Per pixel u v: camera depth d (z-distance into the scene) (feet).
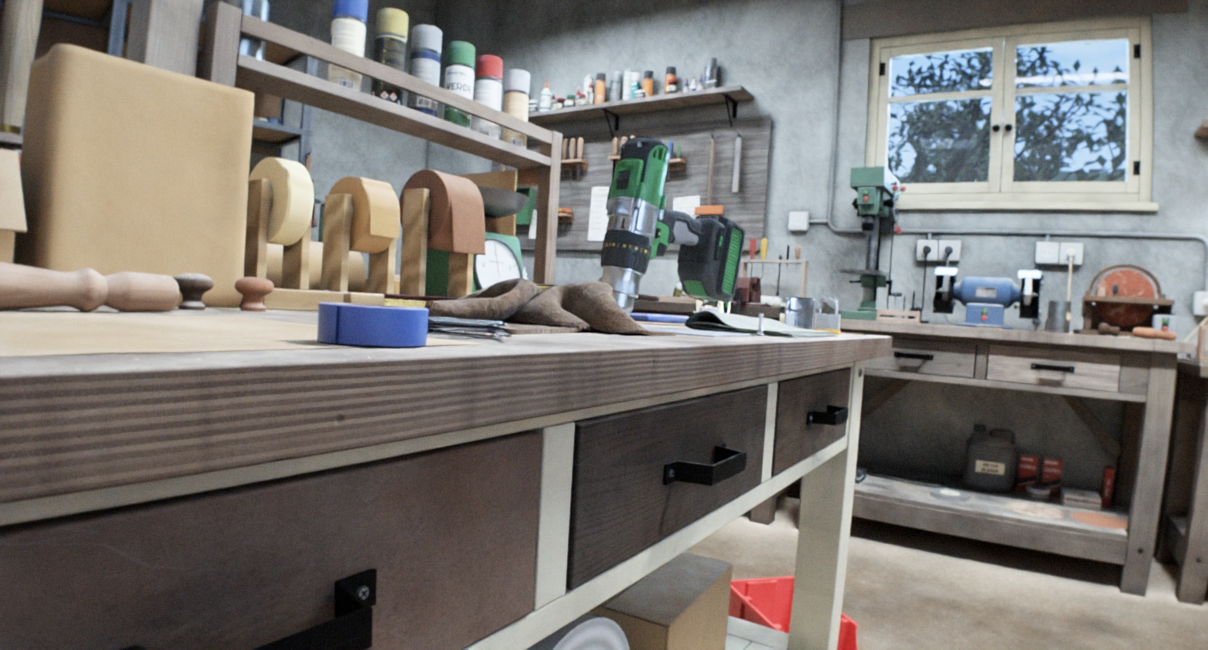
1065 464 8.469
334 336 1.032
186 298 2.024
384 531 1.088
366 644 0.926
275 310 2.411
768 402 2.690
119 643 0.742
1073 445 8.418
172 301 1.713
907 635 5.785
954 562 7.666
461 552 1.245
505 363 1.101
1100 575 7.237
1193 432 7.415
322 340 1.051
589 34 12.562
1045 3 8.460
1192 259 7.634
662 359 1.572
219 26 3.176
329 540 0.999
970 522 7.594
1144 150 7.953
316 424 0.813
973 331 7.457
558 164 5.608
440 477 1.186
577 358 1.276
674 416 1.962
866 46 9.832
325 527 0.991
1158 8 7.694
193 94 2.172
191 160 2.194
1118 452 7.943
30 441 0.552
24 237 1.955
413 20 14.437
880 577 7.155
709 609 3.726
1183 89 7.610
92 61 1.885
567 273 12.880
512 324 2.005
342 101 3.924
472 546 1.270
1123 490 7.845
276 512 0.921
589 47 12.564
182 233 2.190
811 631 4.091
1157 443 6.540
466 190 3.306
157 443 0.653
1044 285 8.609
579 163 12.399
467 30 14.291
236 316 1.795
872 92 9.865
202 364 0.701
